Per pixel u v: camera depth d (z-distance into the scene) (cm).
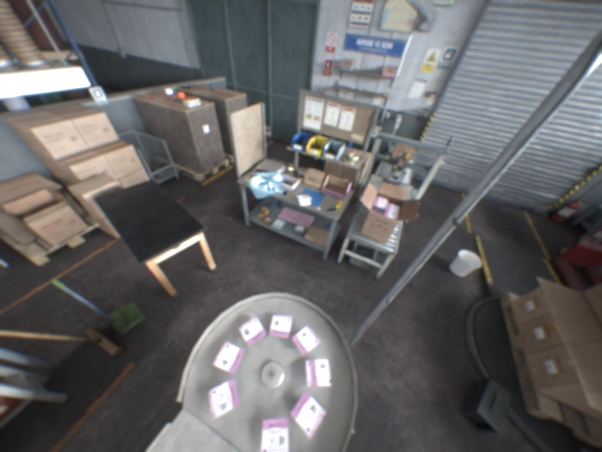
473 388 188.3
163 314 215.9
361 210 269.4
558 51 282.7
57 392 166.9
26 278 231.2
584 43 270.2
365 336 216.7
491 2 282.9
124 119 348.0
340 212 229.0
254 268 264.5
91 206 241.0
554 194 374.5
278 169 264.6
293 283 253.8
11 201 230.6
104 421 157.6
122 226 196.8
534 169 365.6
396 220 201.4
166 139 371.6
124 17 545.6
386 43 354.1
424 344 215.8
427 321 233.5
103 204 215.9
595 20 257.8
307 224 298.7
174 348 195.1
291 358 127.6
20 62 116.7
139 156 330.9
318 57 410.5
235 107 395.5
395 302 246.9
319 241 270.0
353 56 385.4
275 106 502.5
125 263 254.6
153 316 213.7
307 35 389.2
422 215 371.4
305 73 429.5
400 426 169.1
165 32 520.6
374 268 279.8
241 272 258.8
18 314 204.9
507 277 280.4
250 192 378.5
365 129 216.3
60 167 257.1
